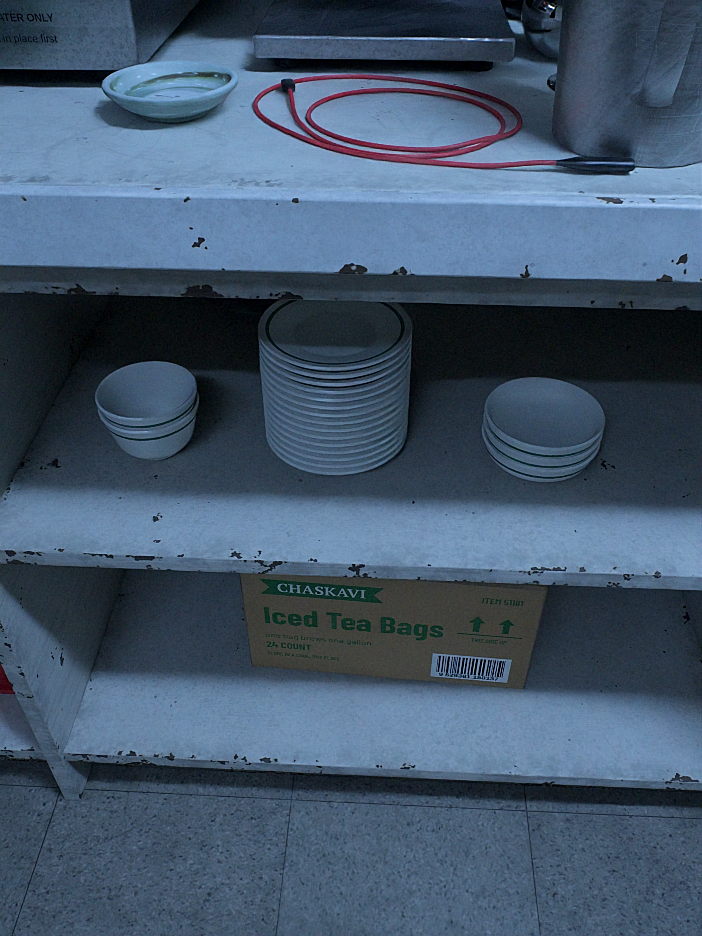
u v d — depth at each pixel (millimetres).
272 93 634
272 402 798
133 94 599
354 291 563
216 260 516
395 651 1037
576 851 1016
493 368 987
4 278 570
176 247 512
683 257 499
